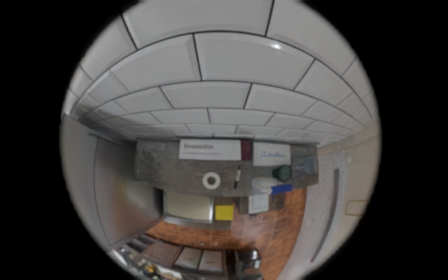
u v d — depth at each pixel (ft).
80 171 0.448
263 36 0.285
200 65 0.488
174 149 1.853
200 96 0.754
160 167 1.750
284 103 0.748
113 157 1.349
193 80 0.602
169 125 1.294
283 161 1.568
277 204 2.972
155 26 0.192
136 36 0.198
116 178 1.354
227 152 1.540
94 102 0.516
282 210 5.288
